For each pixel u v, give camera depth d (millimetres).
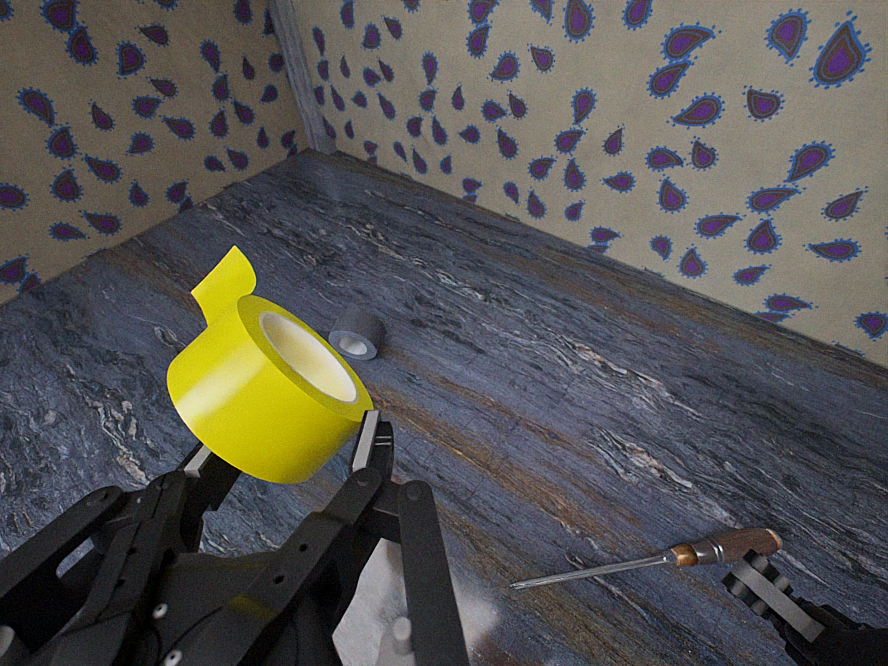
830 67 434
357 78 860
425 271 751
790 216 548
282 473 152
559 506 474
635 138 602
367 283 729
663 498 480
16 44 572
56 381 591
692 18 475
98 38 640
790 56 447
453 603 92
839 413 554
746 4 441
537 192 774
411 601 92
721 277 665
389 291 715
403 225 847
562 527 459
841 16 406
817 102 458
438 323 665
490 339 642
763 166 529
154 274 746
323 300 701
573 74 595
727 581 189
